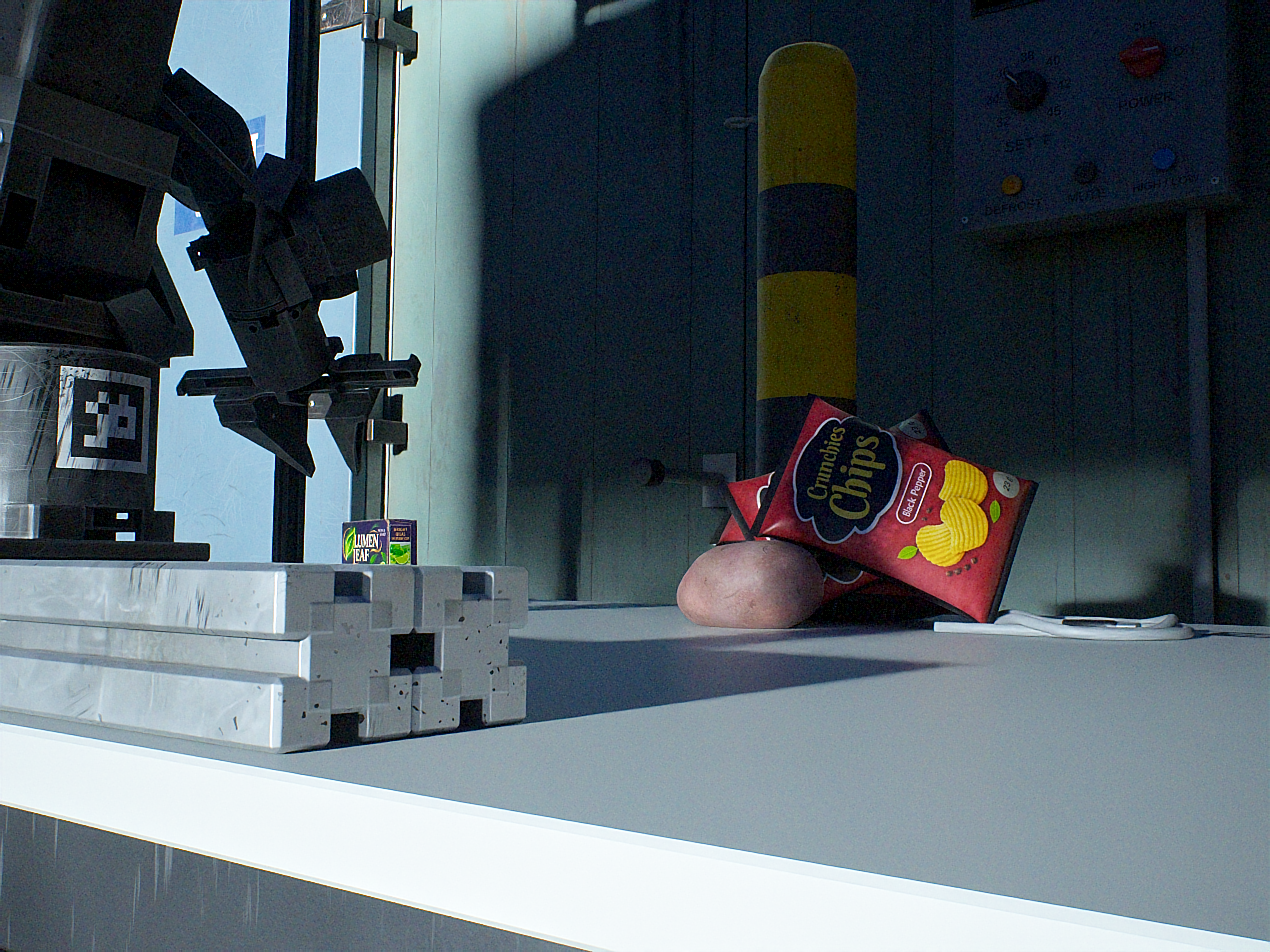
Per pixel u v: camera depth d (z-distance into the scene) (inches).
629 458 81.56
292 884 10.40
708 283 78.76
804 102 57.44
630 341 82.13
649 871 7.80
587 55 85.93
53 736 12.05
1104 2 61.15
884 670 20.56
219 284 32.35
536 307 87.22
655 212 81.60
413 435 93.71
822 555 34.12
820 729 13.07
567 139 86.52
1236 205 59.81
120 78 16.45
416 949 9.50
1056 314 65.50
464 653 12.55
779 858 7.33
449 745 11.59
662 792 9.36
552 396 85.83
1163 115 59.15
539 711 14.31
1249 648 27.70
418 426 93.45
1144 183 59.47
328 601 11.27
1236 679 19.75
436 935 9.39
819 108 57.39
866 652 24.78
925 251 70.11
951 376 68.79
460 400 91.03
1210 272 61.20
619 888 7.93
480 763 10.58
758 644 26.81
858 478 34.15
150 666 12.02
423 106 95.38
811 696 16.34
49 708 12.97
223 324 103.03
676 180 80.76
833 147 57.44
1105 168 60.60
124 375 15.76
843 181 57.64
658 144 81.81
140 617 12.10
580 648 24.83
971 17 65.20
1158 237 62.76
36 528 14.82
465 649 12.57
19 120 15.14
